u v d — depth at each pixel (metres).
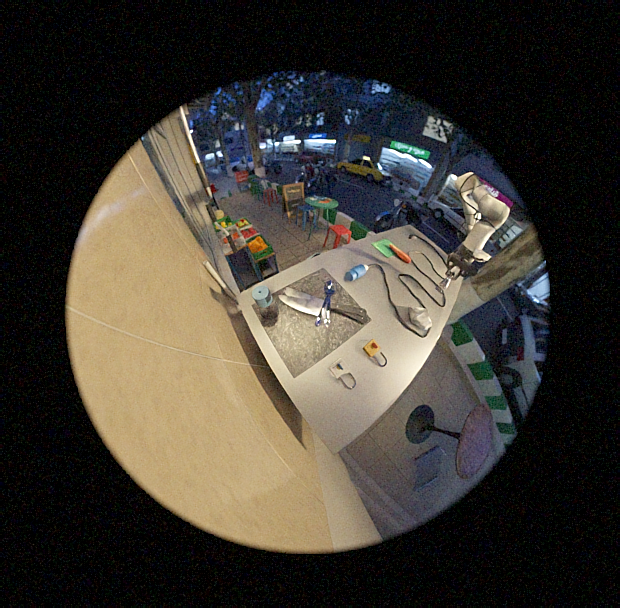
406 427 1.020
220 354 0.253
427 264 0.629
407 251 0.663
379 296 0.497
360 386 0.352
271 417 0.278
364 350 0.397
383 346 0.408
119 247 0.069
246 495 0.063
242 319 0.698
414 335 0.427
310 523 0.064
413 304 0.489
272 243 2.235
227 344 0.322
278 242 2.248
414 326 0.443
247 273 1.749
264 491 0.083
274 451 0.177
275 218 2.694
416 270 0.590
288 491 0.107
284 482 0.120
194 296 0.260
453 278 0.405
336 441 0.279
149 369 0.077
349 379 0.362
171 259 0.203
